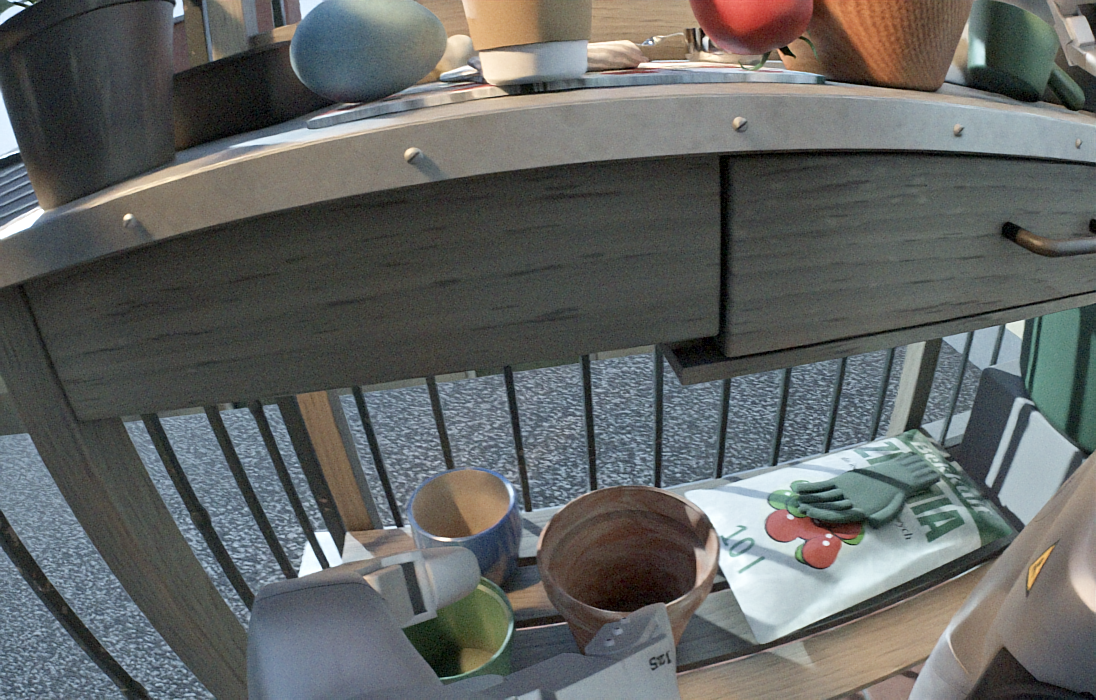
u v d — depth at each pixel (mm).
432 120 185
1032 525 230
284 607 111
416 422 1473
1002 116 198
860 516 616
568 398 1502
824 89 212
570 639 637
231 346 238
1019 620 113
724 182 233
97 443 261
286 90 344
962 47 353
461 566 214
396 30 234
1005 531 580
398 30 234
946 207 240
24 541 1069
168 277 220
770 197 231
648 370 1579
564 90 237
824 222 238
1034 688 102
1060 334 568
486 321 246
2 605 861
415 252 229
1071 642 90
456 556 215
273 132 273
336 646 98
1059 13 257
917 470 659
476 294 240
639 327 255
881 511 613
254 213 191
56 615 270
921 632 538
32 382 227
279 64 329
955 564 610
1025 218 247
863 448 757
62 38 175
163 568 300
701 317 256
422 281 235
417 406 1538
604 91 215
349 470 787
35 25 163
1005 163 231
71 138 201
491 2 204
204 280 223
